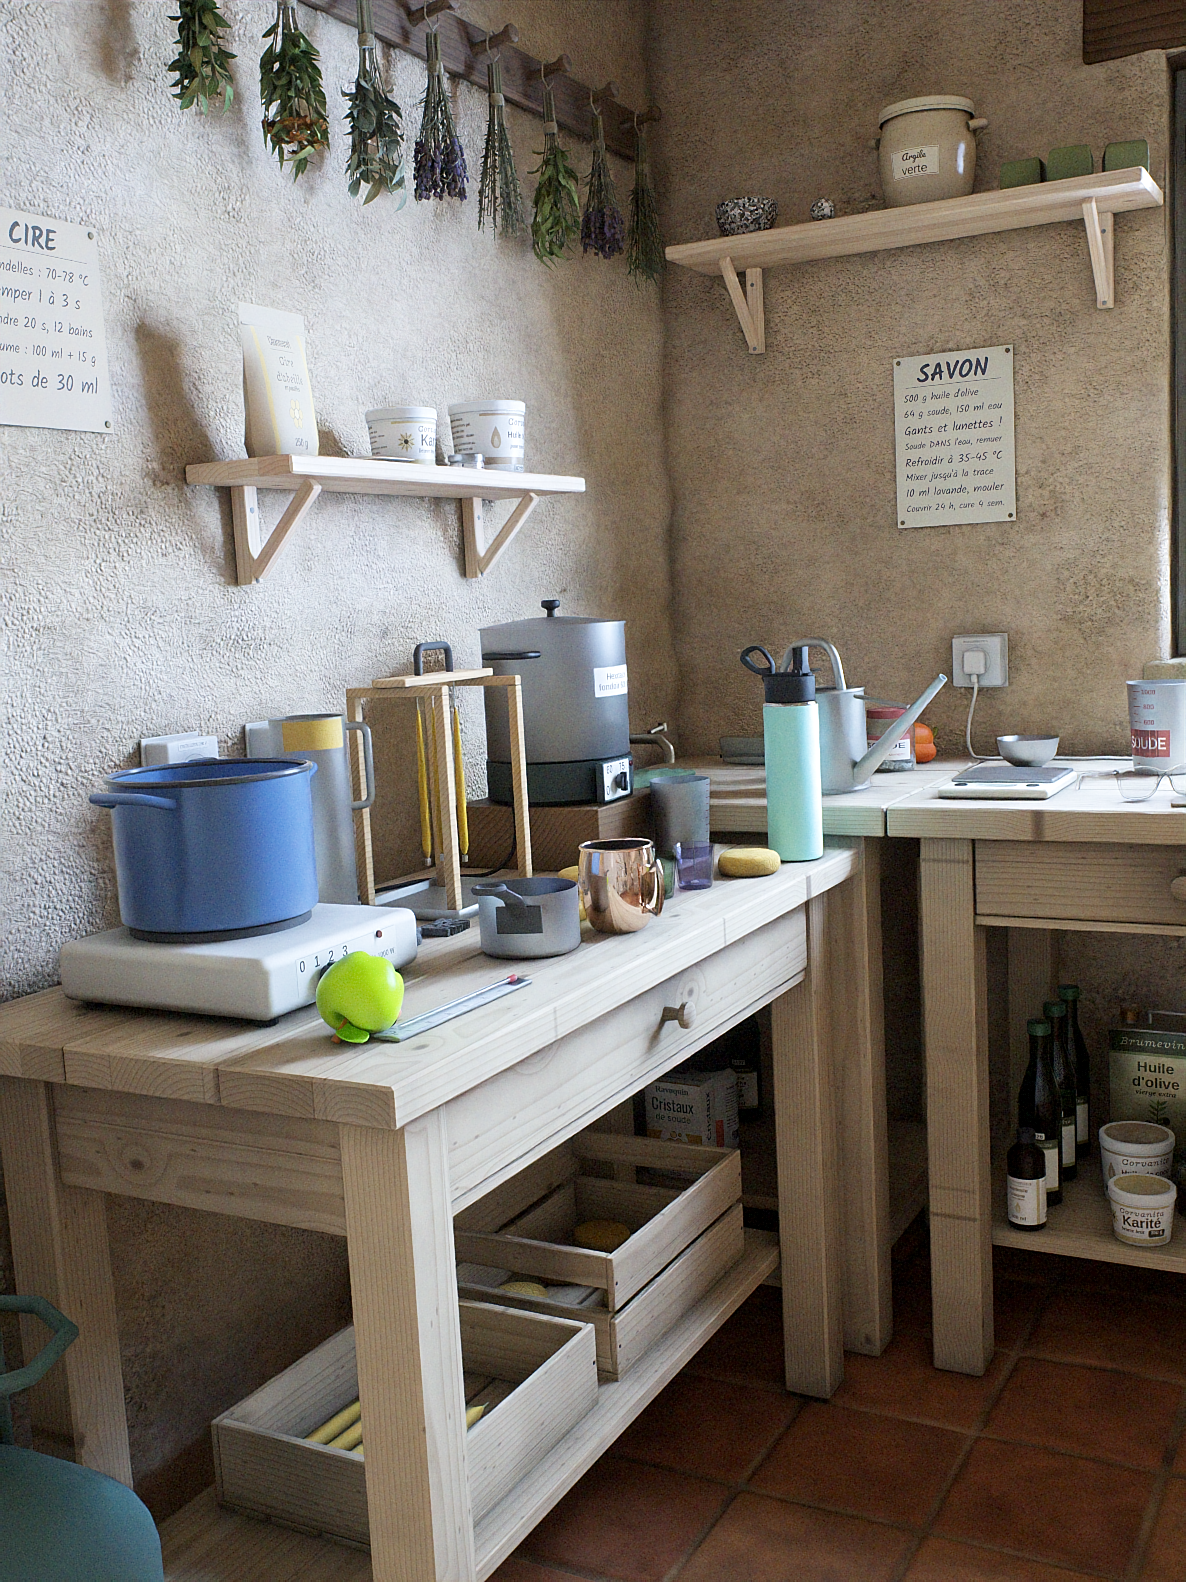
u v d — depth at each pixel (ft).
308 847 5.193
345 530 6.954
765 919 6.399
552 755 7.181
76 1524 4.242
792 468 9.530
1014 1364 7.752
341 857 5.921
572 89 8.542
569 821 7.130
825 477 9.447
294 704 6.660
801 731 7.027
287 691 6.618
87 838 5.714
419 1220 4.409
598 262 9.052
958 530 9.065
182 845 4.919
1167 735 7.849
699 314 9.678
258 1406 5.717
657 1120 8.653
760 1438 7.171
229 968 4.749
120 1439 5.334
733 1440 7.166
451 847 6.179
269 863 5.018
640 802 7.425
